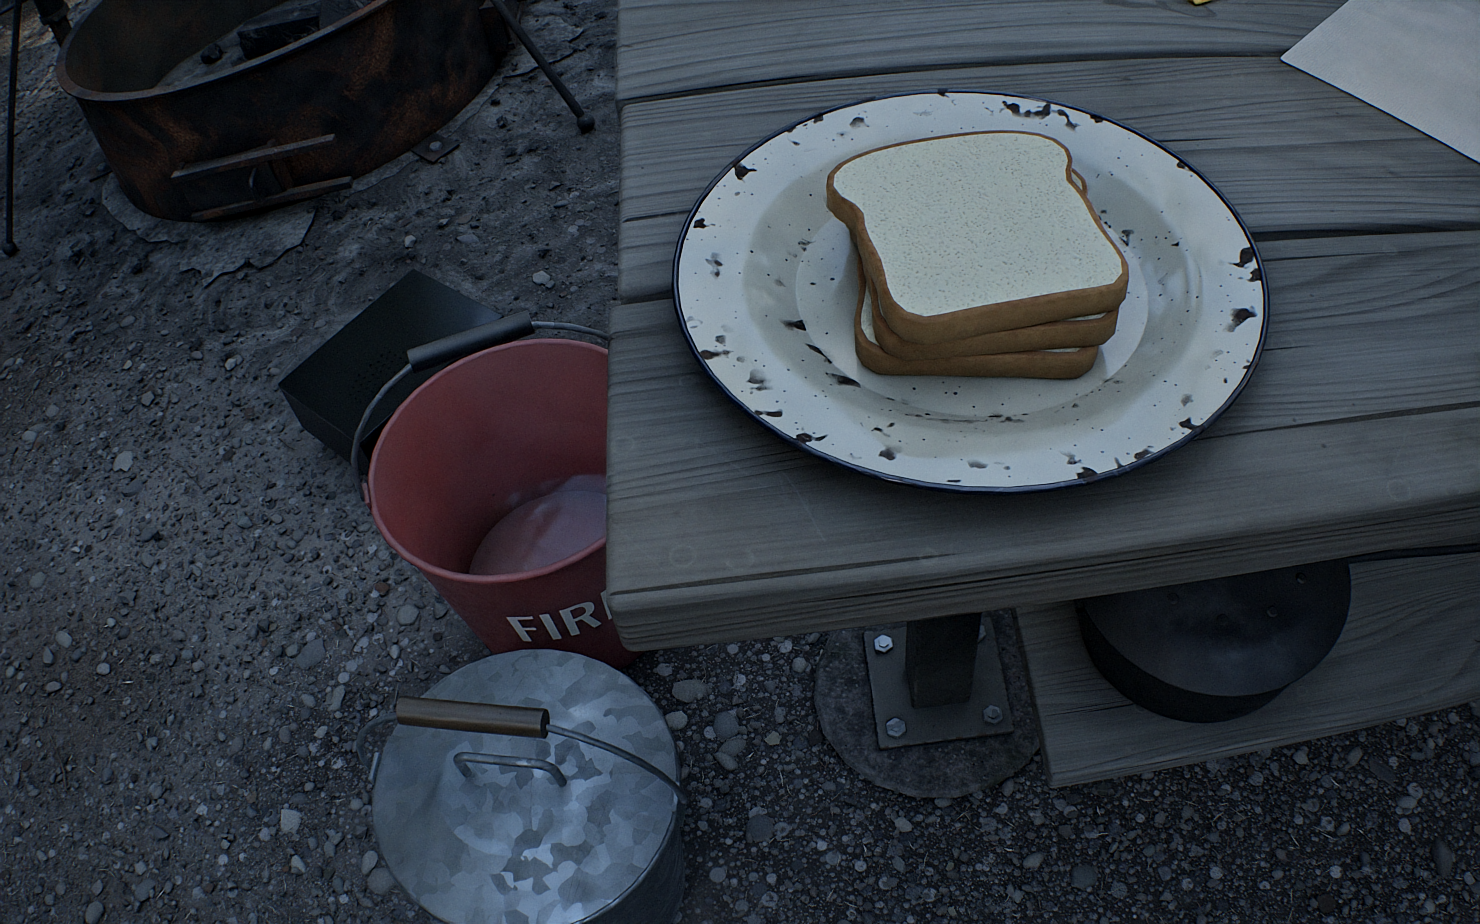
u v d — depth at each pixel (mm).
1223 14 619
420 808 869
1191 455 418
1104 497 411
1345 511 395
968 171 471
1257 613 715
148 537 1428
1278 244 486
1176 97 565
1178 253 471
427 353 953
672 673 1229
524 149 1864
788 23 644
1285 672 704
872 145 535
